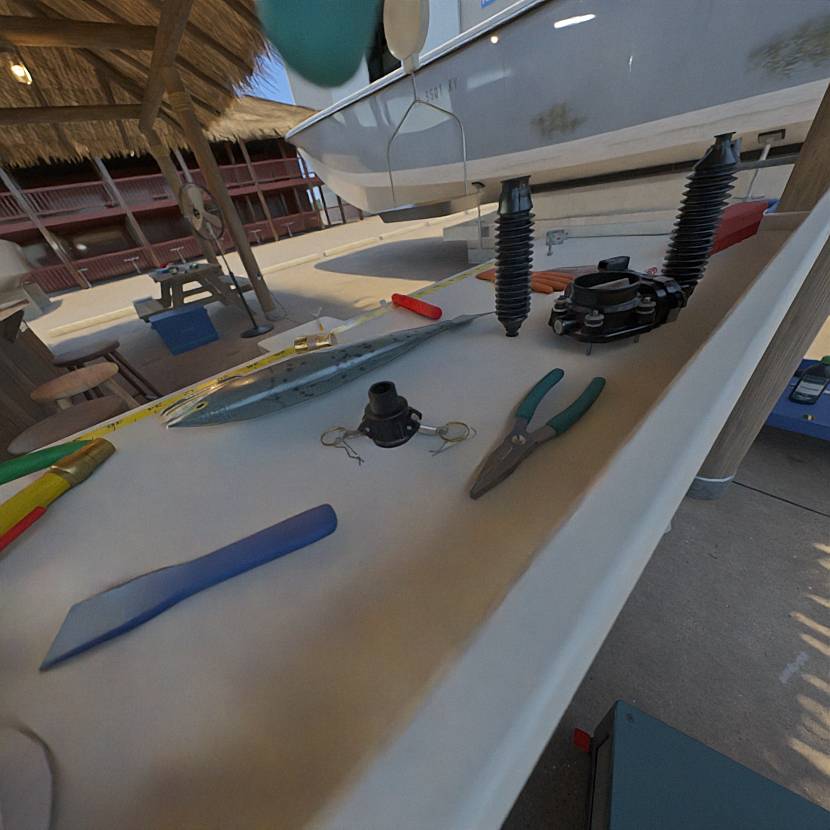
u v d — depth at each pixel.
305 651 0.174
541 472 0.246
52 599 0.230
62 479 0.325
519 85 2.686
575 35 2.287
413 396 0.370
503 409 0.320
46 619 0.217
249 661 0.175
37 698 0.178
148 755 0.150
